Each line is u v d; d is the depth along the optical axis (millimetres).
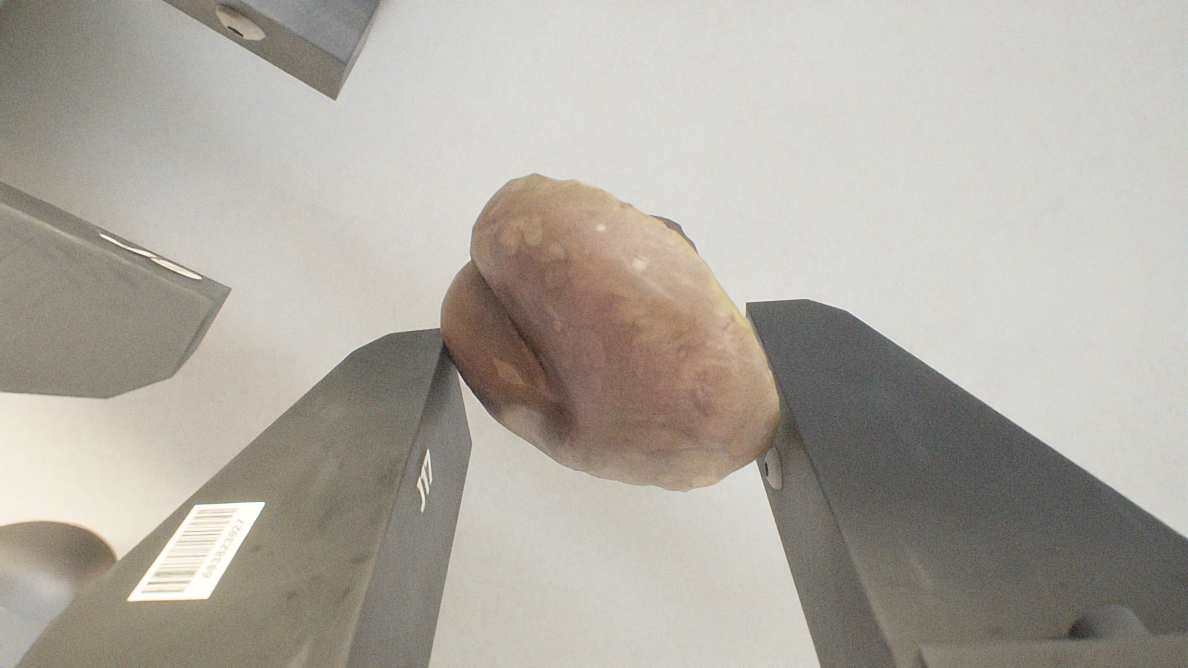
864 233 335
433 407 113
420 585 99
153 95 346
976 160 336
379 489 93
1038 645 60
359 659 76
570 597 324
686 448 103
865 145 338
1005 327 330
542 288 99
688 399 97
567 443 111
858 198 336
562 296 97
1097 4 341
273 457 101
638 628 323
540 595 325
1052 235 333
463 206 339
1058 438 326
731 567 324
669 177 338
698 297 93
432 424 112
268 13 88
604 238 94
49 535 323
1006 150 337
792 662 320
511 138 341
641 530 326
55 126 346
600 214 95
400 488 94
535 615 324
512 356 114
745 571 324
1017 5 342
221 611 79
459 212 339
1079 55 339
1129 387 327
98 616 80
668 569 325
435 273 337
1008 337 330
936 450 91
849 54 341
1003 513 81
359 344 335
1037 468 87
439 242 338
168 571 84
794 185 337
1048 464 87
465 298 119
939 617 70
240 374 335
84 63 348
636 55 343
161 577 84
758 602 323
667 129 340
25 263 82
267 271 338
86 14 350
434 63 345
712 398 97
